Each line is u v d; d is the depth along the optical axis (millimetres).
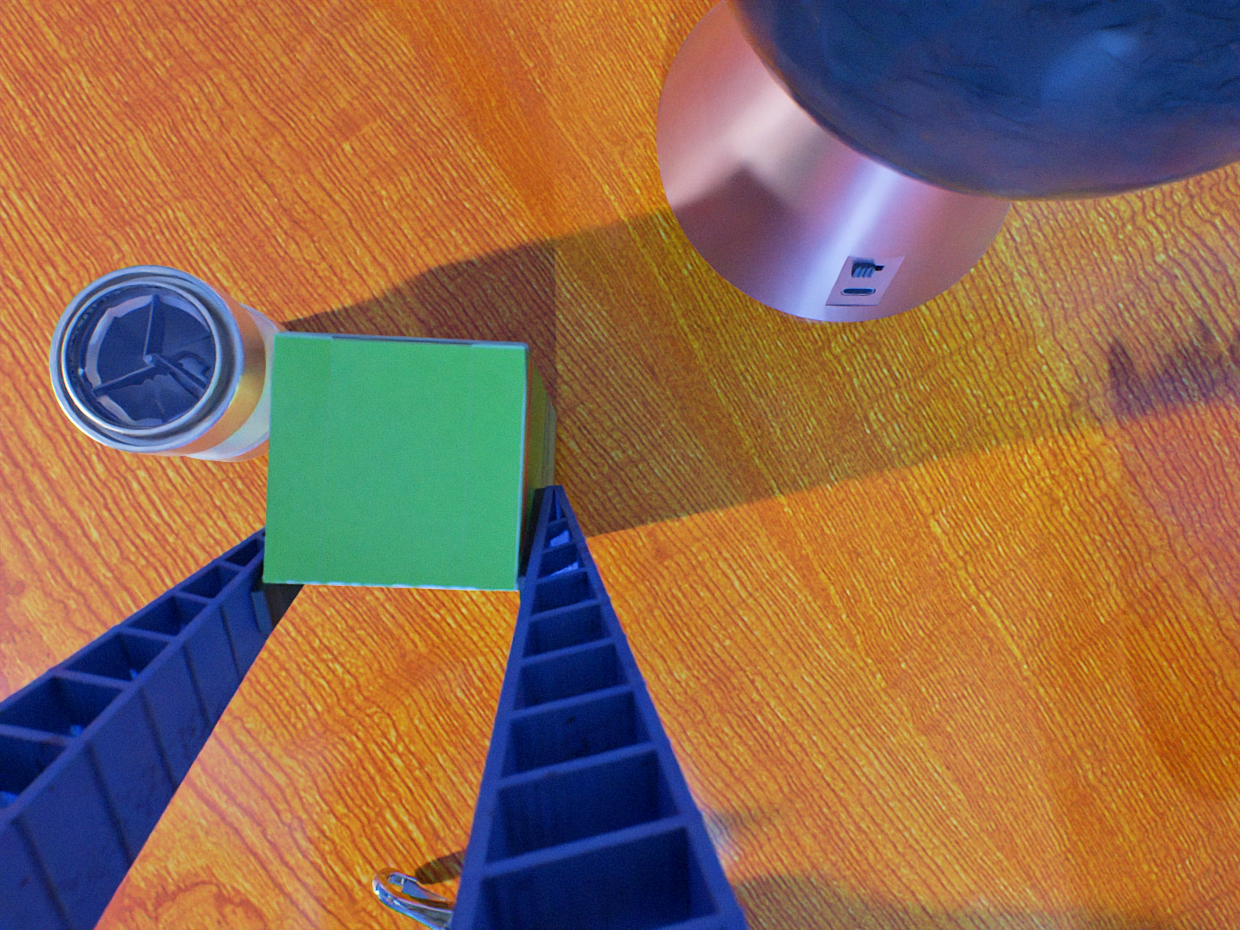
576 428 229
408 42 233
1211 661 233
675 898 69
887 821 227
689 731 226
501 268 230
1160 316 238
